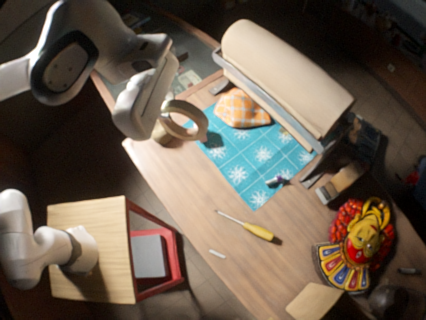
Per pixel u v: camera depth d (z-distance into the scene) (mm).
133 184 1741
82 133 1969
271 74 560
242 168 760
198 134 495
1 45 973
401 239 615
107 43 278
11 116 1469
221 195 730
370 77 2084
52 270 656
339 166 744
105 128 1968
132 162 1815
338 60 2185
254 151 782
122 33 289
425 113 1679
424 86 1522
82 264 616
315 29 2425
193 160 782
